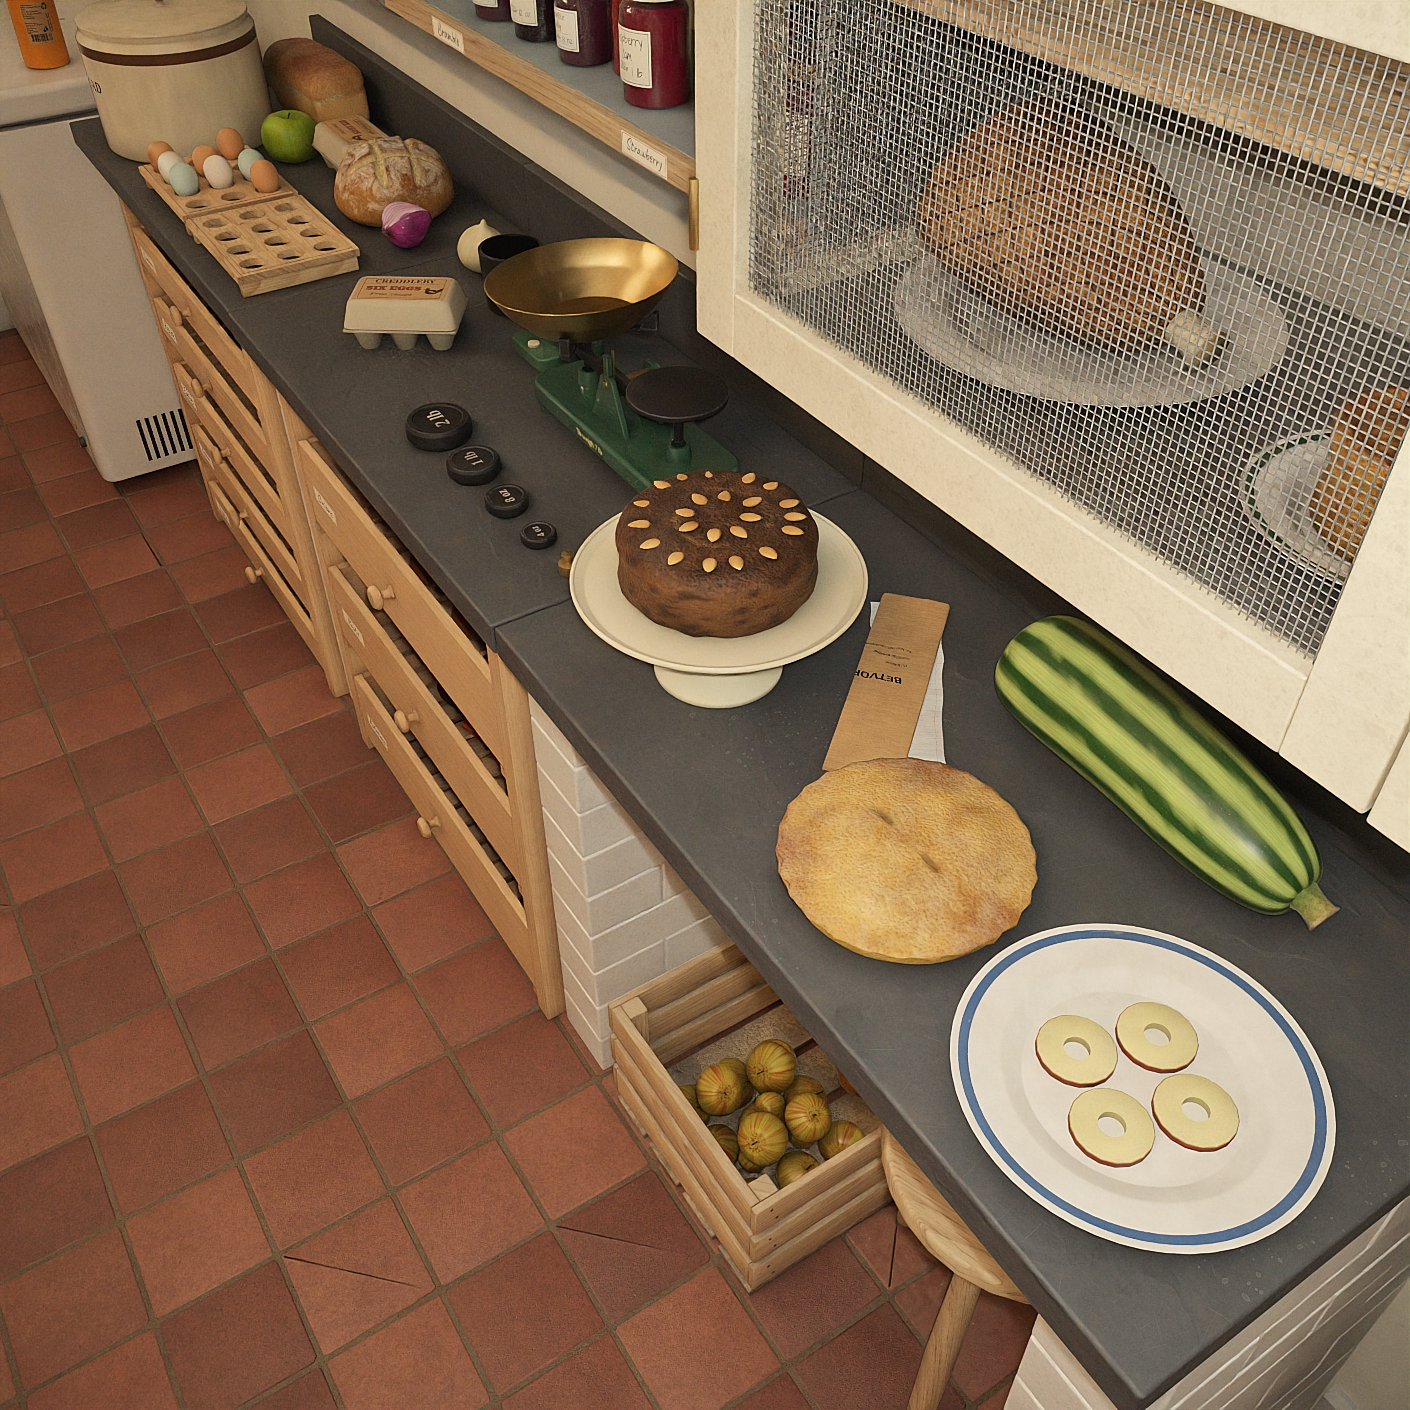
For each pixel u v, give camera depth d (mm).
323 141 2249
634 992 1746
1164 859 1149
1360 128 591
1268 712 664
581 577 1264
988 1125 943
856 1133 1764
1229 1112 959
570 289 1661
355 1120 1856
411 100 2301
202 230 2030
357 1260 1709
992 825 1130
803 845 1121
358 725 2444
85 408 2836
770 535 1200
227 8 2280
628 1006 1730
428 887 2161
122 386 2847
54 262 2637
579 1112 1863
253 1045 1944
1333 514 745
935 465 817
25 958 2059
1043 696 1178
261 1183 1787
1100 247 849
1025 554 776
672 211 1755
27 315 3038
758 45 830
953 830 1116
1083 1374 992
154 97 2233
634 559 1186
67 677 2541
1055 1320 885
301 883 2168
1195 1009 1027
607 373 1551
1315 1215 914
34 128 2489
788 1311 1661
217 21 2233
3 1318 1659
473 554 1477
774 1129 1706
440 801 2061
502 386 1751
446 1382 1600
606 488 1574
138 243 2480
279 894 2151
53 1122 1854
